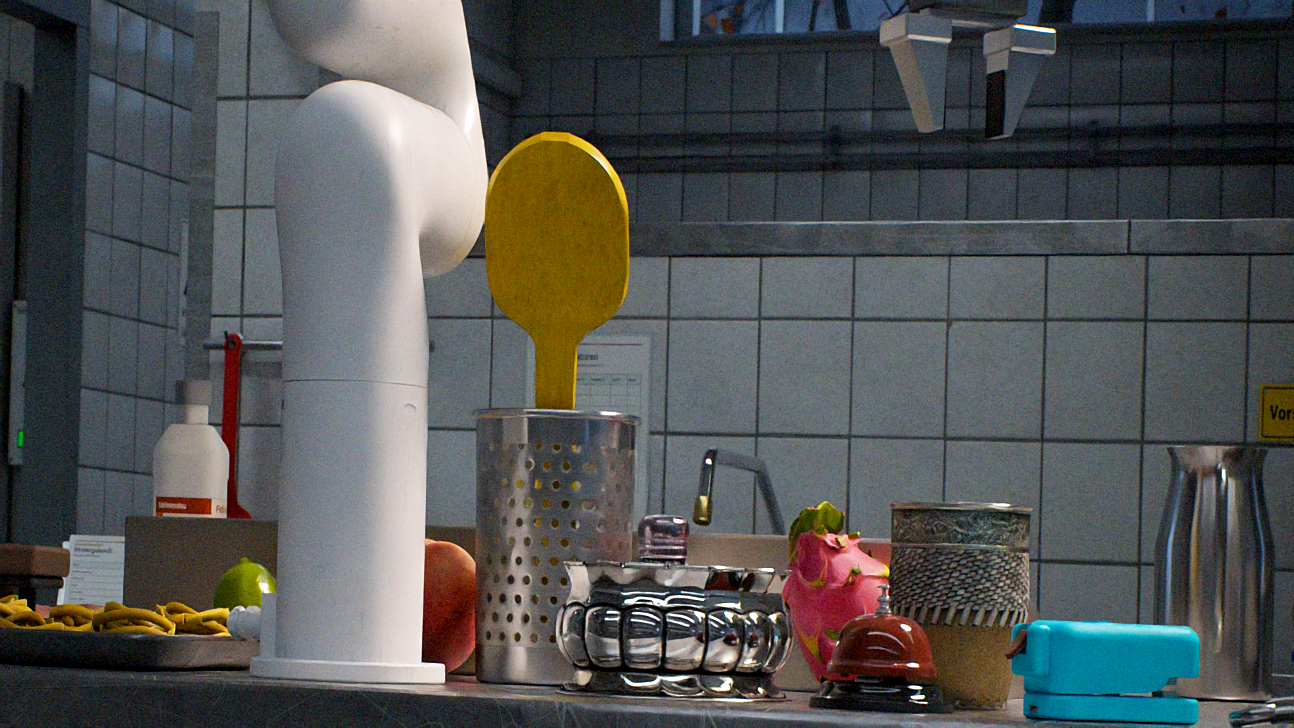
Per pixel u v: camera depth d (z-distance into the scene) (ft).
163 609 6.968
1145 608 15.331
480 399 16.613
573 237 6.549
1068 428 15.484
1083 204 30.511
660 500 16.240
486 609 6.708
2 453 25.287
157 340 24.938
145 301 24.719
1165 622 8.020
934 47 5.862
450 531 7.391
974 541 6.136
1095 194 30.471
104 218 24.022
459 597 6.907
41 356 23.538
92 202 23.828
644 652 6.010
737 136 31.626
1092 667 5.683
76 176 23.526
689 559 7.176
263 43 17.116
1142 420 15.361
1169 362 15.316
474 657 7.362
